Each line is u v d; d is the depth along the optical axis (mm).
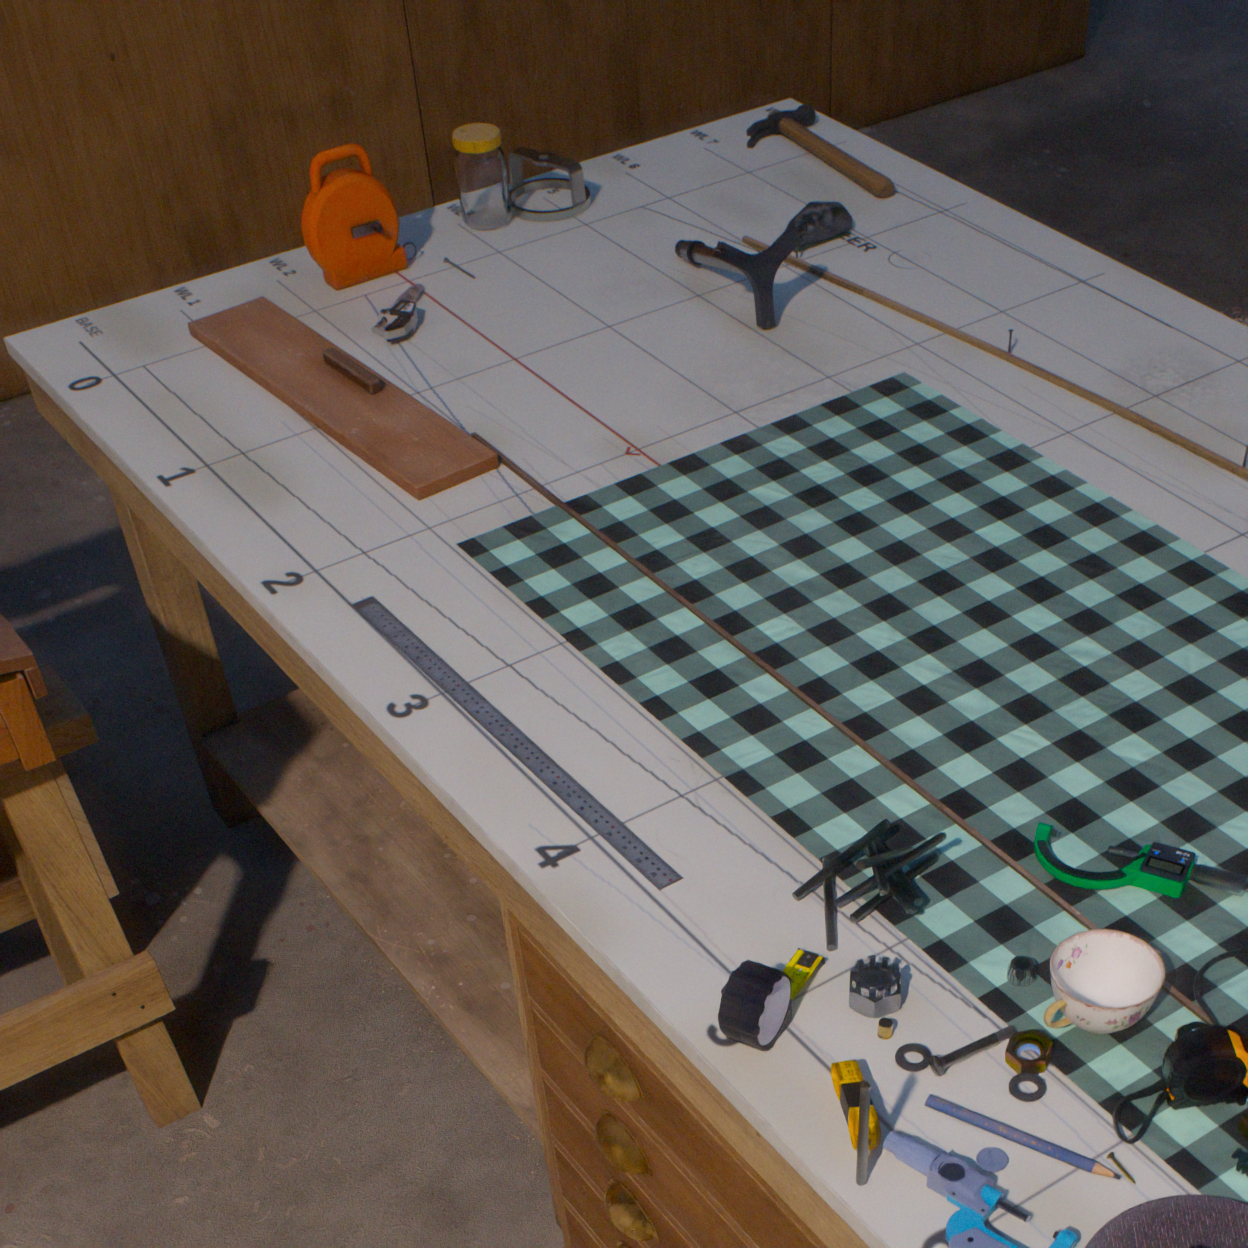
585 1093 1940
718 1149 1678
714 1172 1717
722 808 1731
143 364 2345
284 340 2341
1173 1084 1436
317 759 2793
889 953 1595
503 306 2427
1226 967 1568
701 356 2322
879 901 1624
